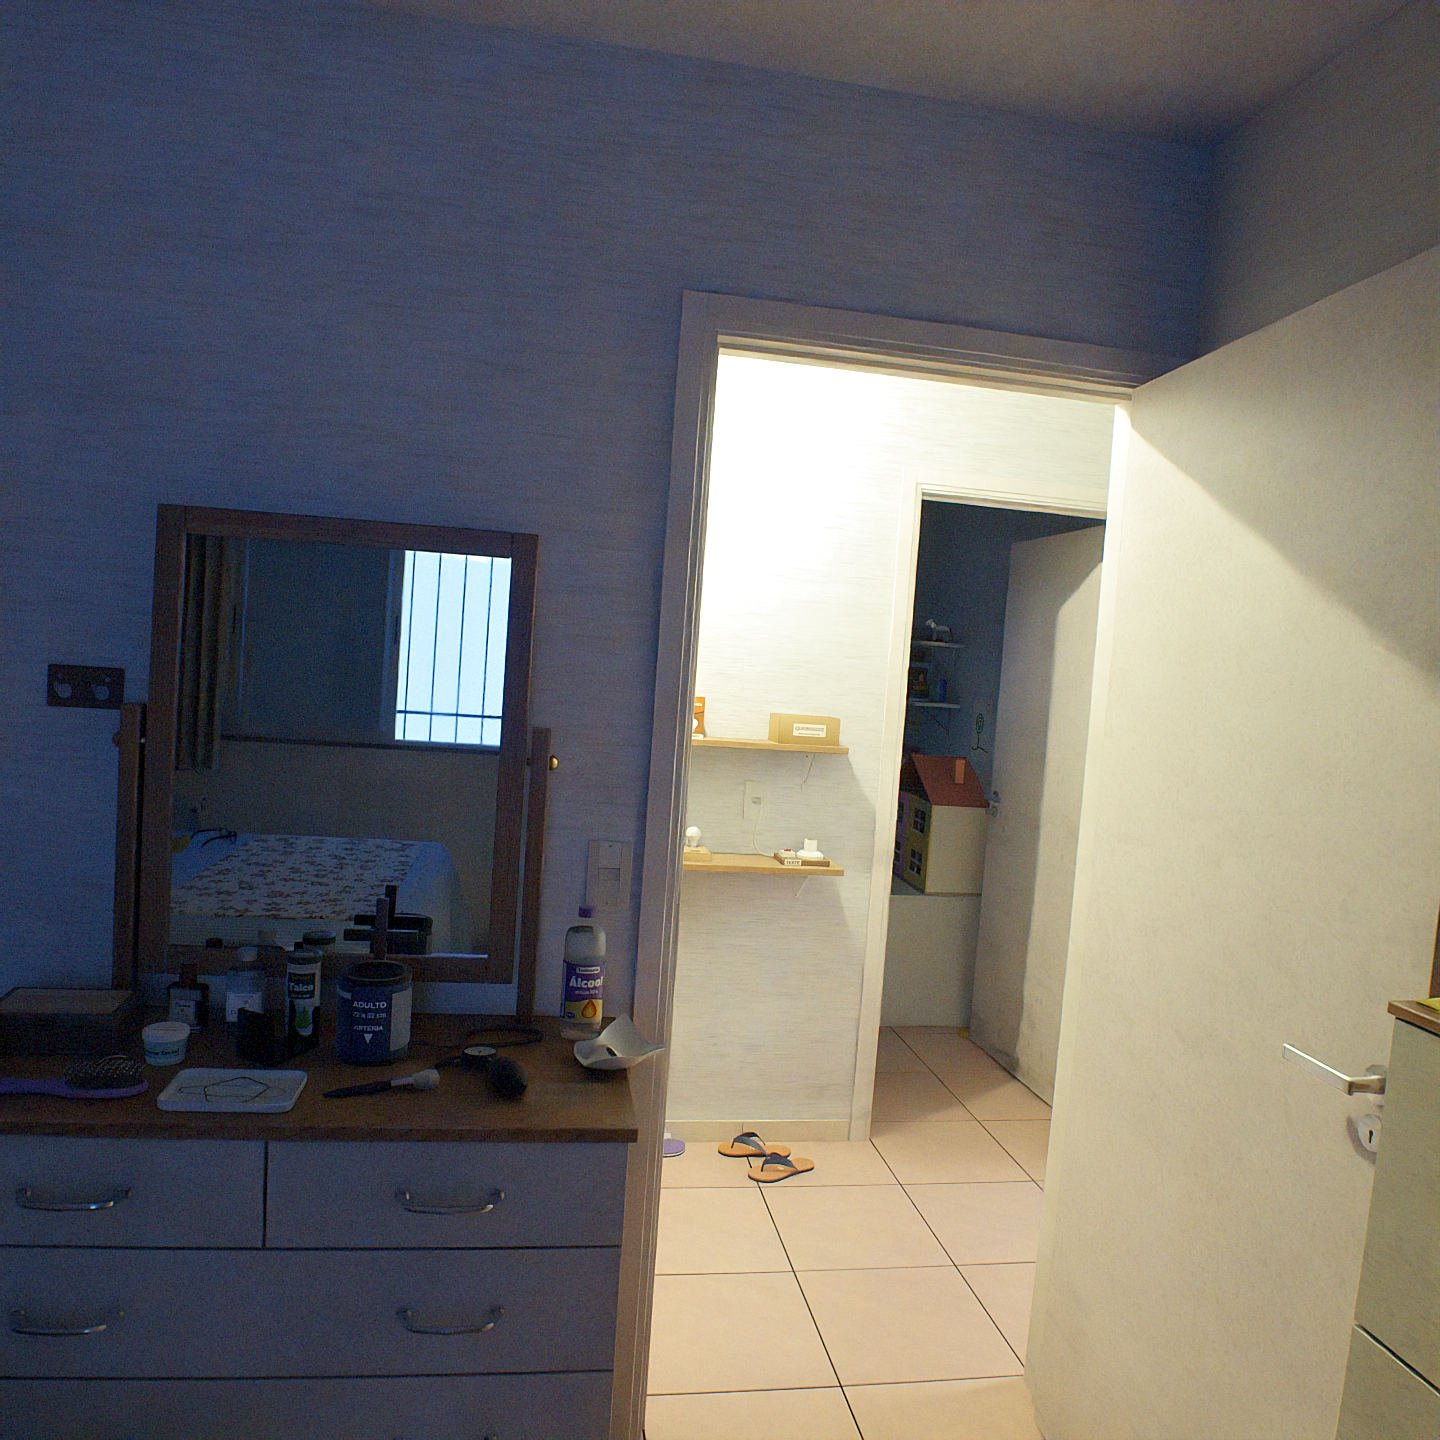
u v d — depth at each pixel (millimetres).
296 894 1759
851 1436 2036
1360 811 1340
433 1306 1429
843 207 1893
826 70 1845
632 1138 1449
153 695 1695
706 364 1863
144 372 1720
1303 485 1489
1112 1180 1878
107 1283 1356
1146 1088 1793
